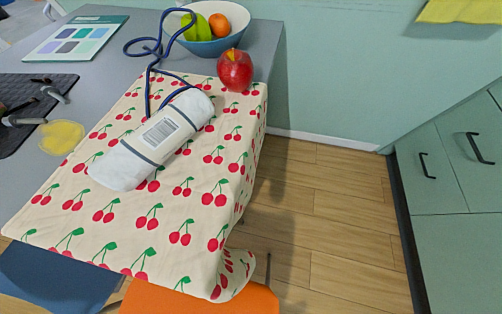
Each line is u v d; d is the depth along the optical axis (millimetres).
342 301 716
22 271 422
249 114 305
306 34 537
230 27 444
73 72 381
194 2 420
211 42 328
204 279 184
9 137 286
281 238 840
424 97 649
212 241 202
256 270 775
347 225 865
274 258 798
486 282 466
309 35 538
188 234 209
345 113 828
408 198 773
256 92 334
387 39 500
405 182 807
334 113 846
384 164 1036
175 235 209
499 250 453
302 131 1065
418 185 735
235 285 250
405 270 767
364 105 754
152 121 219
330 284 745
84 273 421
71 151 274
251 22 489
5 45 1056
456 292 528
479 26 428
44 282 413
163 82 358
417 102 677
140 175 214
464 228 540
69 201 232
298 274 765
